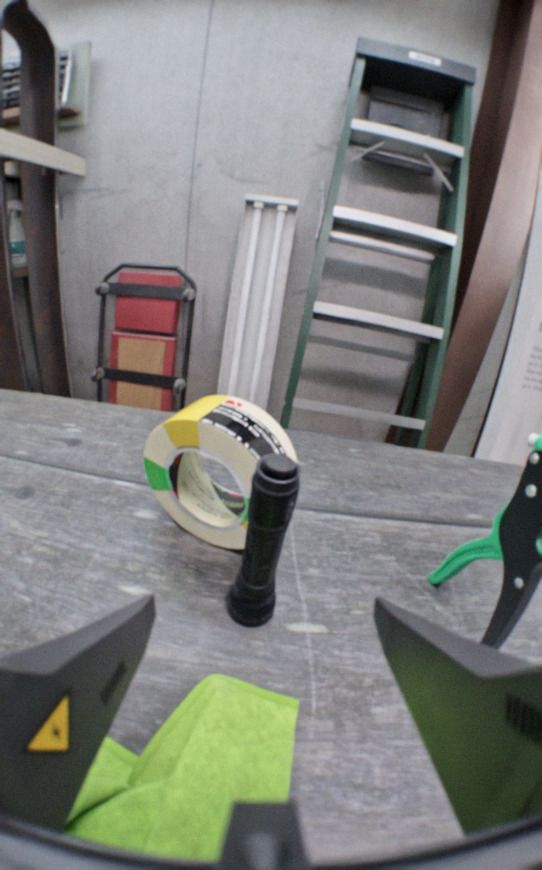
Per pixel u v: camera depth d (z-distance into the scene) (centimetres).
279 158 94.3
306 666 19.2
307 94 81.6
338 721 16.2
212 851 8.7
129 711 15.1
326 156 92.5
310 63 75.7
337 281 115.9
